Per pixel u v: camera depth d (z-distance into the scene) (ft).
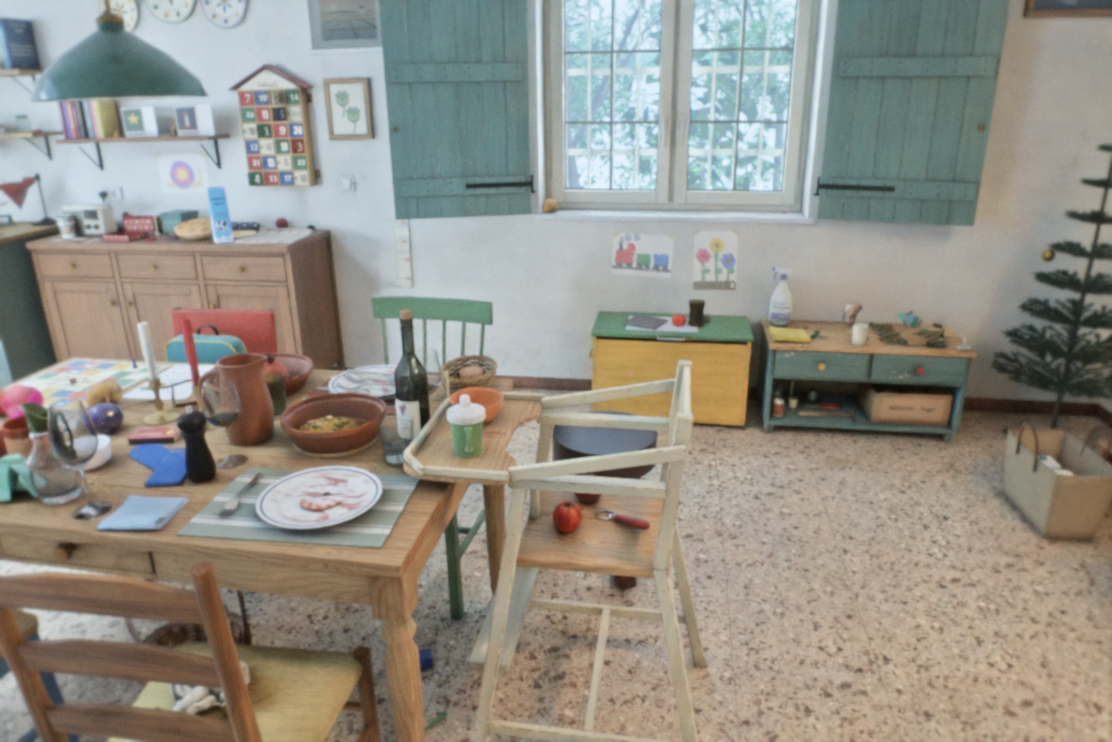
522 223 12.354
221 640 3.234
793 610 7.448
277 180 12.593
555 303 12.724
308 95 12.222
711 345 11.186
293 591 4.565
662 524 4.807
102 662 3.396
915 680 6.494
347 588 4.482
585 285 12.526
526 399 5.997
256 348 8.248
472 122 11.416
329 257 12.995
